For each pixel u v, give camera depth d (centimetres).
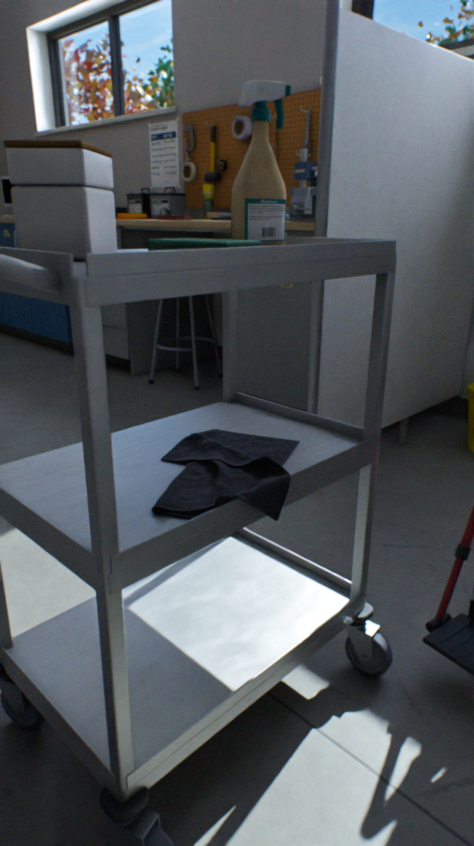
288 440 110.8
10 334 475.7
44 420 276.6
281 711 114.6
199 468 97.5
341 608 118.4
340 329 195.9
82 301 58.6
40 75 482.2
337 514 190.1
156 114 381.0
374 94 178.8
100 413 63.3
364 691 119.5
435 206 220.5
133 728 90.7
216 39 335.1
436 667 126.0
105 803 81.5
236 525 84.5
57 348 424.8
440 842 91.4
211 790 99.0
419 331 235.3
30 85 482.4
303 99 301.1
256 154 98.6
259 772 102.2
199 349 324.6
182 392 321.9
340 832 92.6
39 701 96.1
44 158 72.6
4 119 525.2
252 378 278.4
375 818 94.8
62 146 72.0
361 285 198.5
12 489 91.1
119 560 70.1
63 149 72.0
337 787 99.7
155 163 396.0
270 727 111.0
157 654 105.8
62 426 268.8
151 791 98.9
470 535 122.0
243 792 98.7
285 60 306.2
